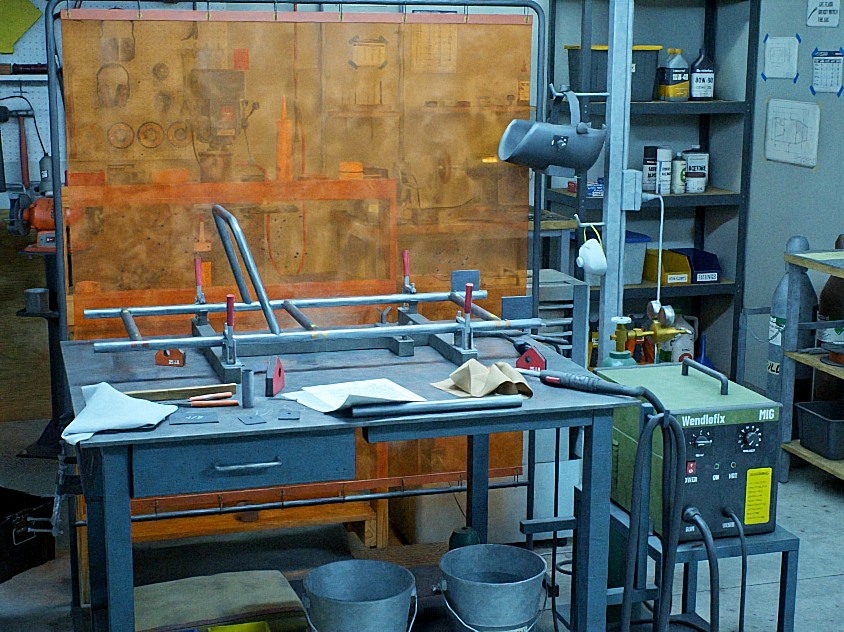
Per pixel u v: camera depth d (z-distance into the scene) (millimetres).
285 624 3423
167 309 3531
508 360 3384
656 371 3599
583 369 3298
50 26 3656
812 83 5849
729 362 6655
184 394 2999
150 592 3565
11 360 5979
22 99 5771
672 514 3120
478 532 3916
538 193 4153
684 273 6374
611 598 3195
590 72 6105
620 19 3934
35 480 5274
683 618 3809
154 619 3401
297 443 2836
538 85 4090
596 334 6422
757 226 6341
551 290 4404
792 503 5075
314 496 4440
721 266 6681
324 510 4373
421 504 4422
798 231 6013
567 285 4419
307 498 4434
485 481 3891
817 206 5862
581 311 4449
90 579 3613
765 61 6197
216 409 2922
